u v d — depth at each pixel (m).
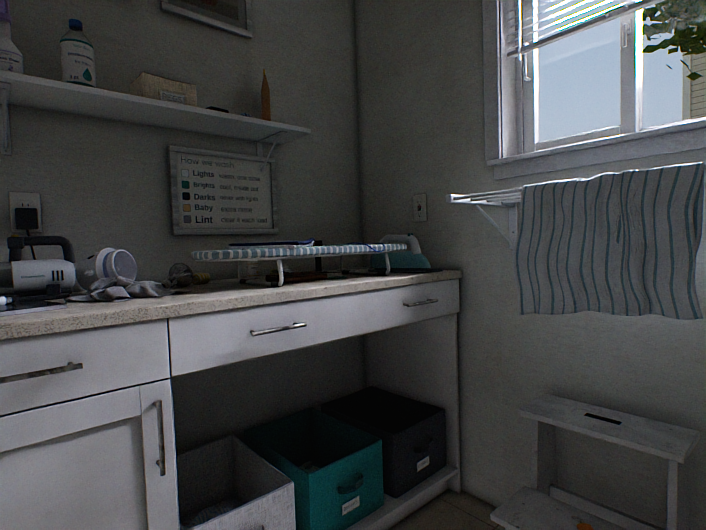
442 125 1.666
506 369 1.516
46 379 0.769
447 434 1.695
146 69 1.404
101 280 1.099
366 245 1.383
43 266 1.084
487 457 1.596
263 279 1.508
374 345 1.992
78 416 0.803
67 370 0.759
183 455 1.402
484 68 1.498
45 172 1.228
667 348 1.149
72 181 1.272
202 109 1.309
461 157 1.608
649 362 1.183
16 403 0.741
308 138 1.841
